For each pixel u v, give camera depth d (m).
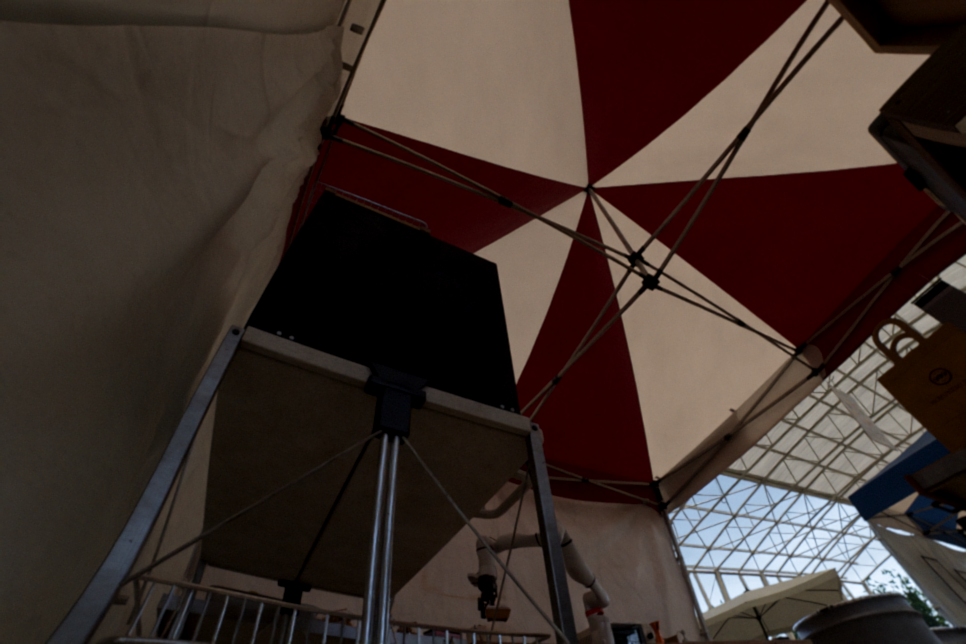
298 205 1.734
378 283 0.706
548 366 2.983
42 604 0.320
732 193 2.568
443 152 2.082
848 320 2.480
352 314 0.622
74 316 0.324
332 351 0.551
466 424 0.578
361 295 0.663
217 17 0.584
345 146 1.846
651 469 3.503
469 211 2.412
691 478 3.192
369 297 0.669
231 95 0.667
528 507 2.782
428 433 0.584
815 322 2.660
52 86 0.322
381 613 0.331
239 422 0.550
